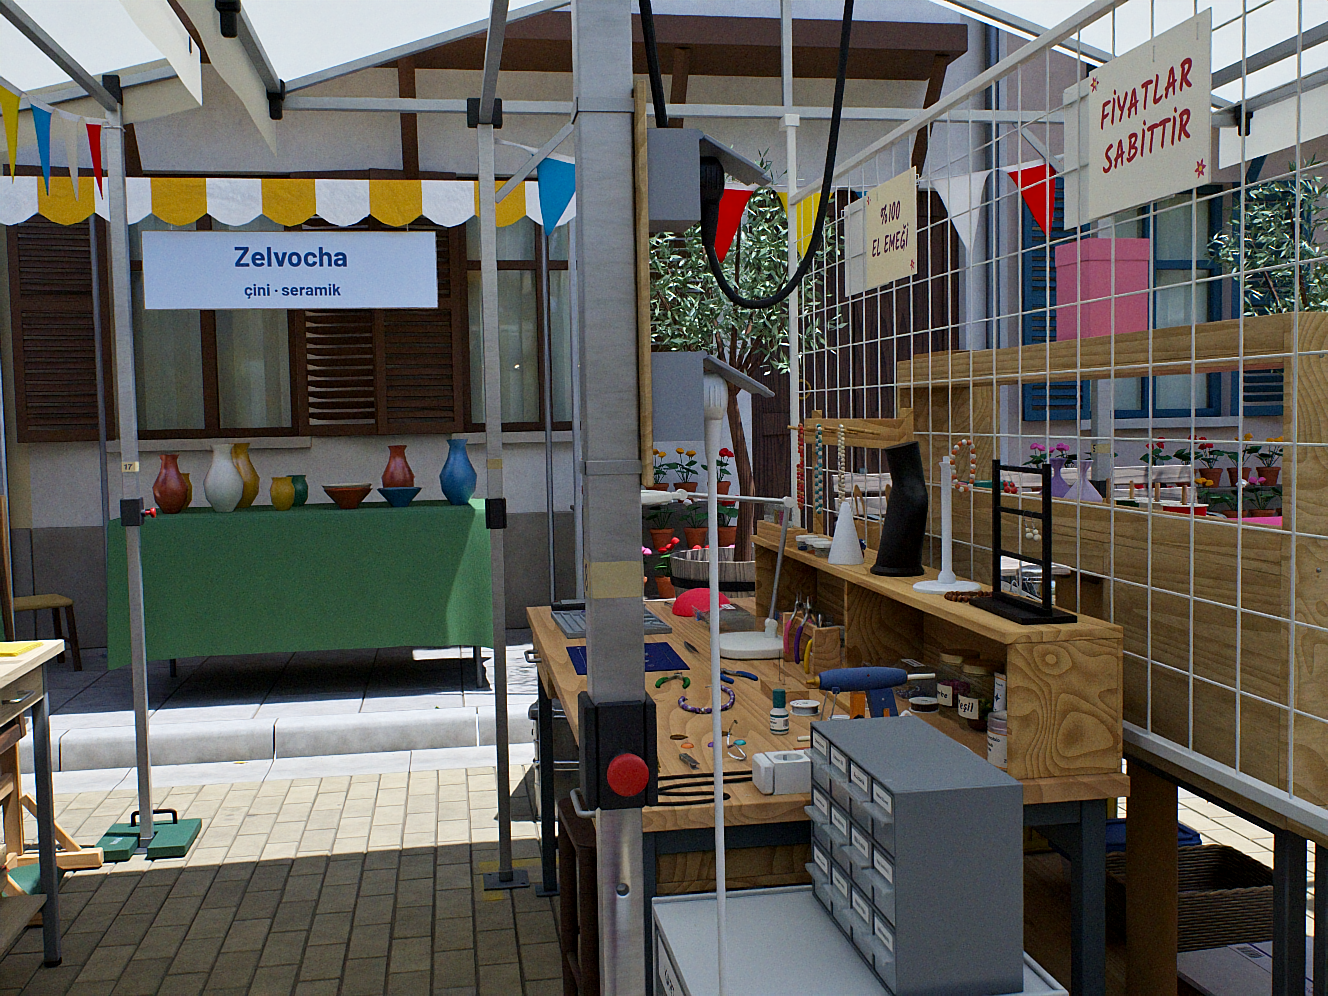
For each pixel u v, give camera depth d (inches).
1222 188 297.42
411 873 140.26
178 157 256.28
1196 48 62.65
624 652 37.82
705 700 88.48
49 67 139.25
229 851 148.76
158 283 193.09
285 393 270.02
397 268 198.67
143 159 255.23
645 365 36.66
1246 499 273.66
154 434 262.11
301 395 262.60
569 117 268.41
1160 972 82.94
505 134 266.47
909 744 58.42
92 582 257.10
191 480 260.36
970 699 77.88
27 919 111.71
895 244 105.02
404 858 145.10
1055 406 289.94
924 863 51.56
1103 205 71.89
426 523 207.91
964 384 101.85
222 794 171.53
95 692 215.93
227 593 203.10
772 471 284.95
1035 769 68.29
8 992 112.73
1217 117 144.91
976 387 115.19
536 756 157.66
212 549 202.64
